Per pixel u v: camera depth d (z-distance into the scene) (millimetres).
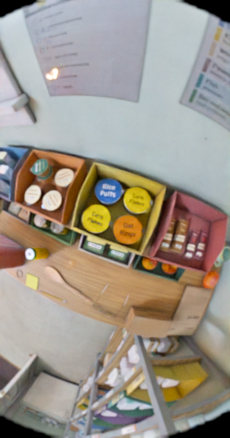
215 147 211
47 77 157
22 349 1011
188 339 552
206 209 406
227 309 448
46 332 1134
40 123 329
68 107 252
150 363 335
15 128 368
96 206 446
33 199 463
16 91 178
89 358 1042
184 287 594
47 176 481
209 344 387
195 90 119
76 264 636
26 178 481
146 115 223
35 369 896
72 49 91
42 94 210
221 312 480
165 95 159
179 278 557
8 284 1273
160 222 470
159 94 162
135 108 214
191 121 187
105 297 596
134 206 444
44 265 634
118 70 134
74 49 91
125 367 527
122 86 168
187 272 613
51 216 494
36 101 234
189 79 105
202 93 117
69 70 142
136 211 440
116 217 490
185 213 490
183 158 298
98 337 1137
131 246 466
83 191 421
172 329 523
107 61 117
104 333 1152
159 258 411
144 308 577
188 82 112
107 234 477
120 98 199
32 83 171
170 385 242
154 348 575
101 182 465
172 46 57
